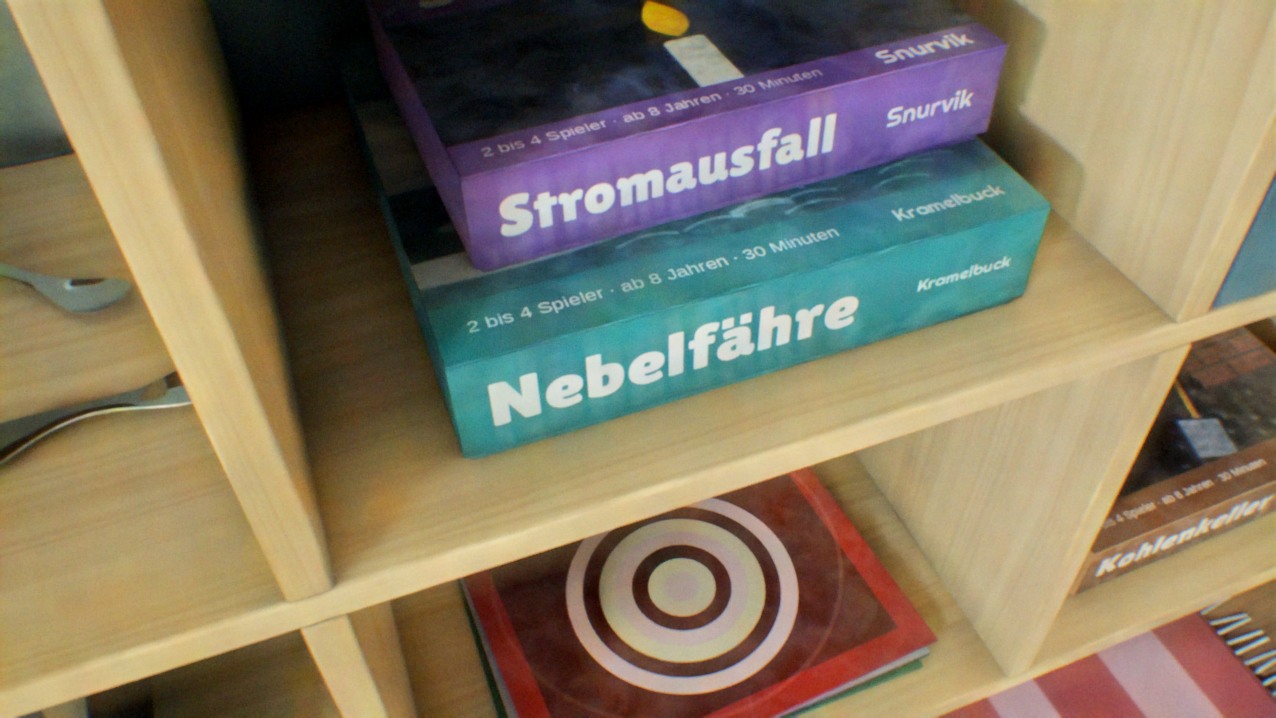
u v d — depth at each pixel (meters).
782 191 0.504
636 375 0.468
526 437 0.469
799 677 0.779
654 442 0.478
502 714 0.771
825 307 0.484
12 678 0.398
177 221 0.290
